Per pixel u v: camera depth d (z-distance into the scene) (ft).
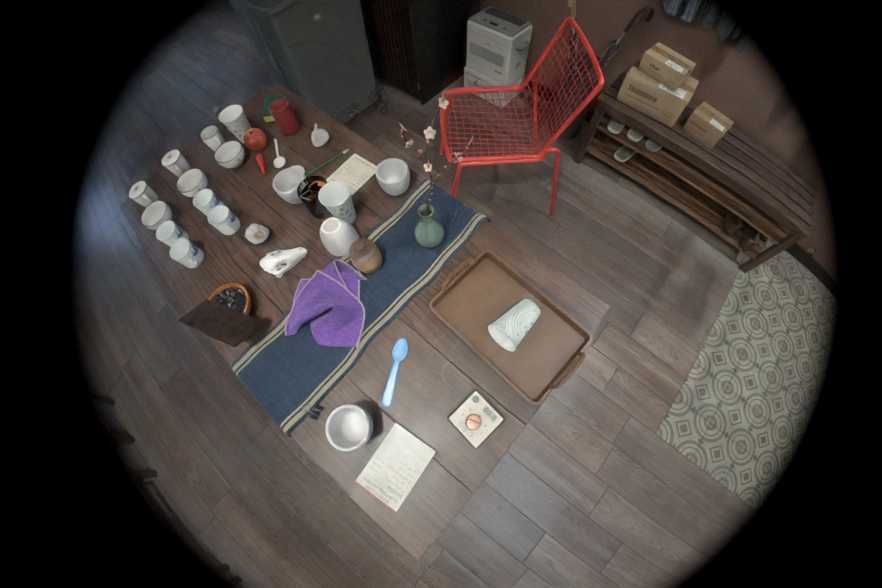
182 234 2.882
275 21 4.039
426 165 2.244
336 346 2.549
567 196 6.006
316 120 3.532
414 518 2.109
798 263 5.439
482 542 3.976
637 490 4.160
